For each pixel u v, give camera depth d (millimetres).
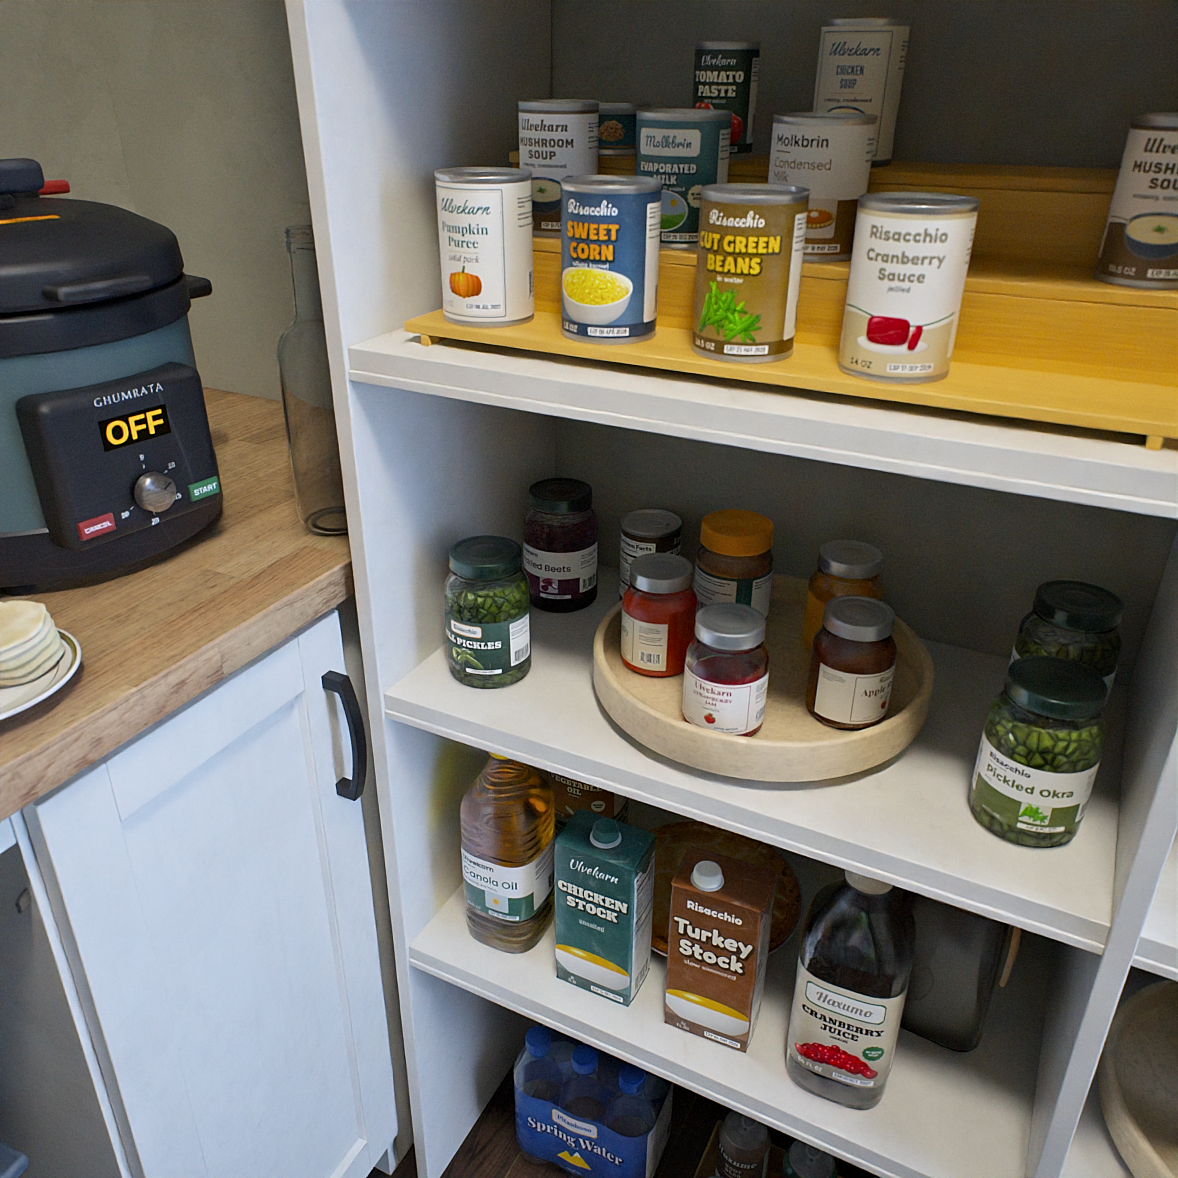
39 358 810
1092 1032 784
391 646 996
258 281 1320
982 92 874
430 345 850
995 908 782
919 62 886
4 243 789
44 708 739
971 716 974
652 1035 1057
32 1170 1012
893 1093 1003
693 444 1132
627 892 1013
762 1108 998
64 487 829
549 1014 1092
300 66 750
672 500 1174
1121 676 1025
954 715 975
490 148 965
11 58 1185
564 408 769
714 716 874
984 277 725
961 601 1067
